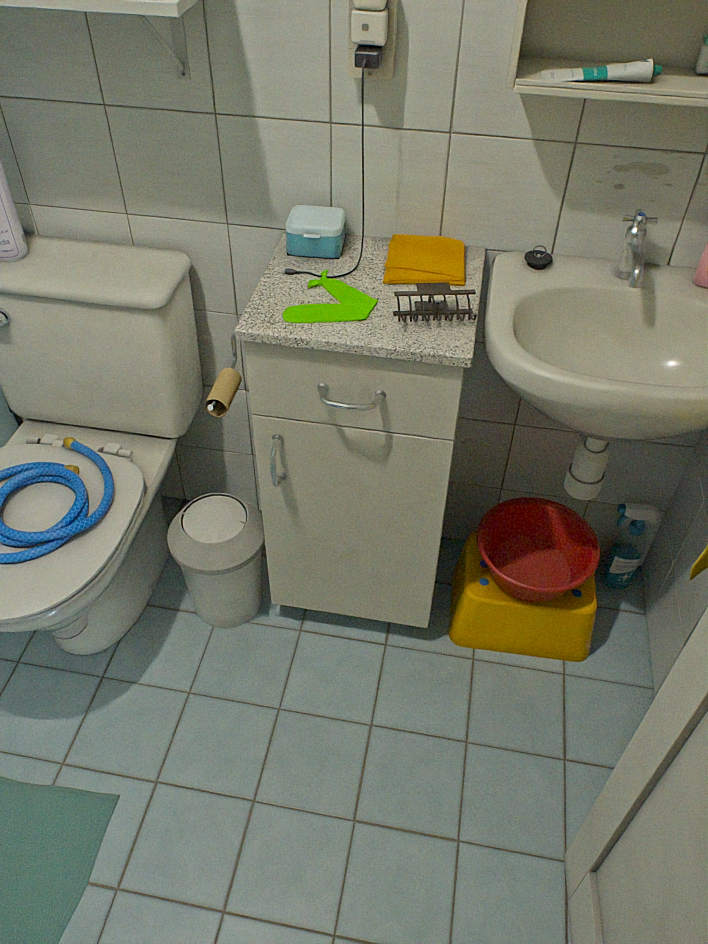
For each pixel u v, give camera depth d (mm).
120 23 1256
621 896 1124
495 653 1751
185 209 1470
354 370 1246
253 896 1392
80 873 1413
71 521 1411
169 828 1475
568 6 1120
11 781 1531
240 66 1268
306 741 1600
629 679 1707
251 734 1610
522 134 1261
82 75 1327
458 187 1342
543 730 1621
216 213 1463
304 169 1371
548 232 1369
